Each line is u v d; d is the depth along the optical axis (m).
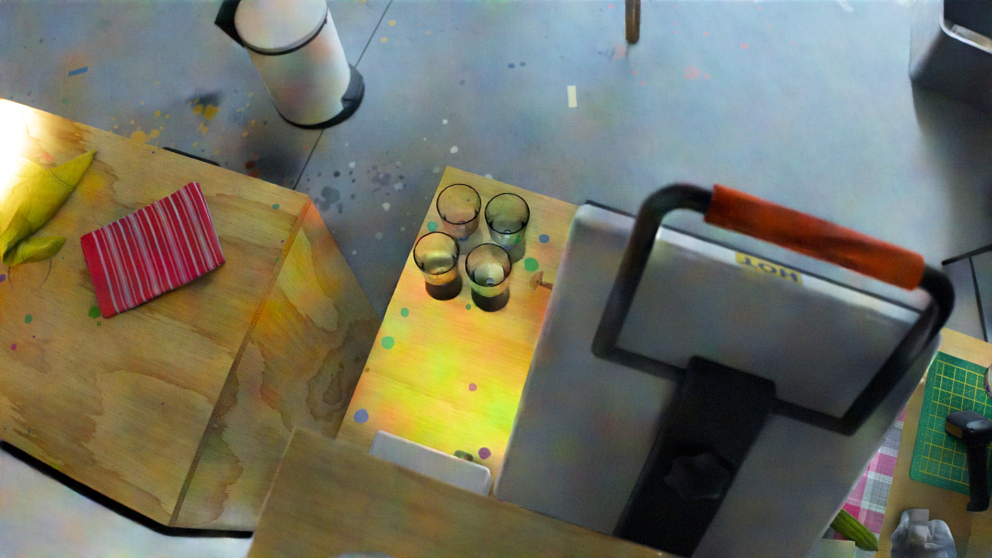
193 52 2.399
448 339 1.239
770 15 2.493
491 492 1.157
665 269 0.714
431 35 2.426
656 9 2.484
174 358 1.136
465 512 0.576
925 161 2.313
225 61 2.385
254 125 2.301
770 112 2.355
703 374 0.702
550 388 0.804
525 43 2.421
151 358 1.134
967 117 2.382
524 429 0.837
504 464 0.869
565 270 0.739
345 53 2.398
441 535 0.570
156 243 1.190
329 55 2.067
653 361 0.724
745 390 0.696
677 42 2.438
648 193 2.244
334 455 0.589
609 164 2.274
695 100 2.361
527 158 2.275
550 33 2.437
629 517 0.797
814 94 2.385
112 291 1.152
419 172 2.253
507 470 0.871
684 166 2.278
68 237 1.202
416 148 2.280
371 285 2.130
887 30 2.496
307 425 1.602
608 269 0.727
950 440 1.188
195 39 2.418
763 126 2.336
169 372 1.128
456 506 0.578
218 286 1.178
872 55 2.453
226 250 1.199
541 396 0.812
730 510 0.826
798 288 0.695
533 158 2.276
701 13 2.484
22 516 0.738
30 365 1.122
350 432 1.184
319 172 2.248
